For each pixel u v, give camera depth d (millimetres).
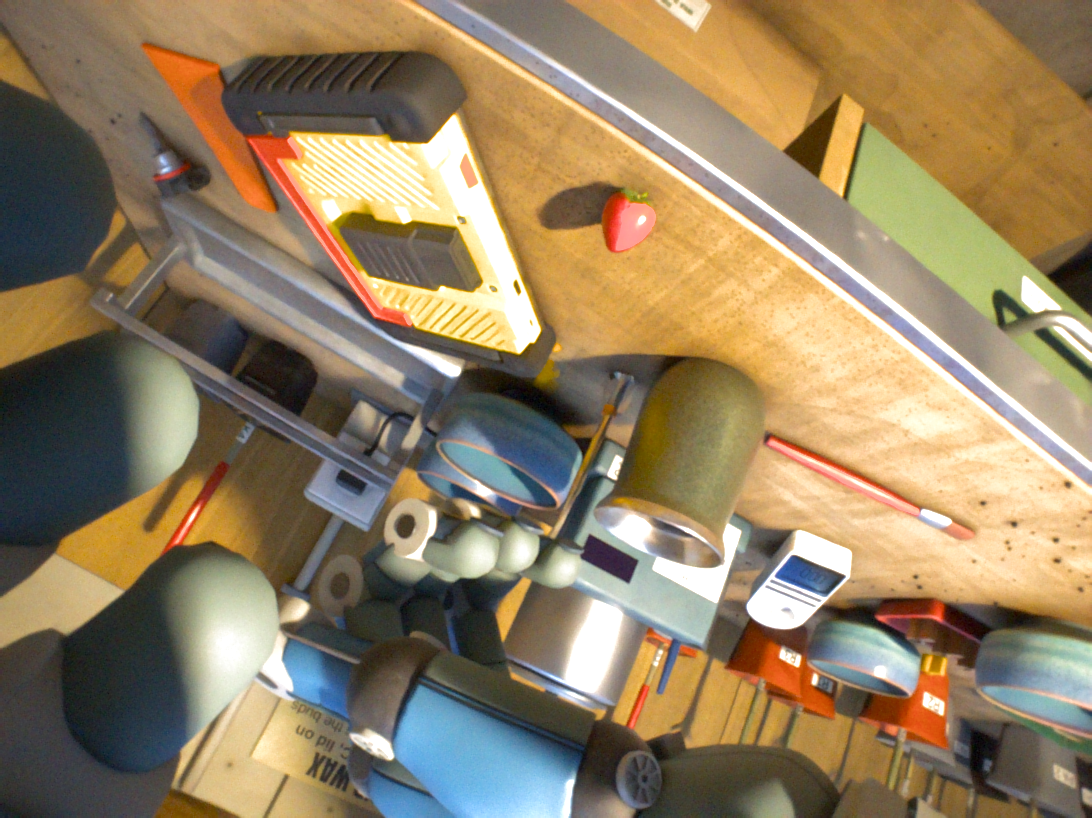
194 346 671
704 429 330
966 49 673
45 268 61
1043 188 770
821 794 174
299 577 773
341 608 241
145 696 69
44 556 71
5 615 659
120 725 67
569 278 350
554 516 859
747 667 786
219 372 458
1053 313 313
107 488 73
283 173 320
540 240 330
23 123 55
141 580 77
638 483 328
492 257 326
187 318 689
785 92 721
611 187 273
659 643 866
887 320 268
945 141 781
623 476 342
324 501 701
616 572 493
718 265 287
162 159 397
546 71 232
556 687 504
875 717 710
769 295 289
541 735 175
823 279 265
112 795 67
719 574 525
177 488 765
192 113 352
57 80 394
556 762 170
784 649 784
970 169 798
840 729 1019
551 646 513
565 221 307
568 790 166
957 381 280
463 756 172
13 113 55
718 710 950
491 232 316
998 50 658
